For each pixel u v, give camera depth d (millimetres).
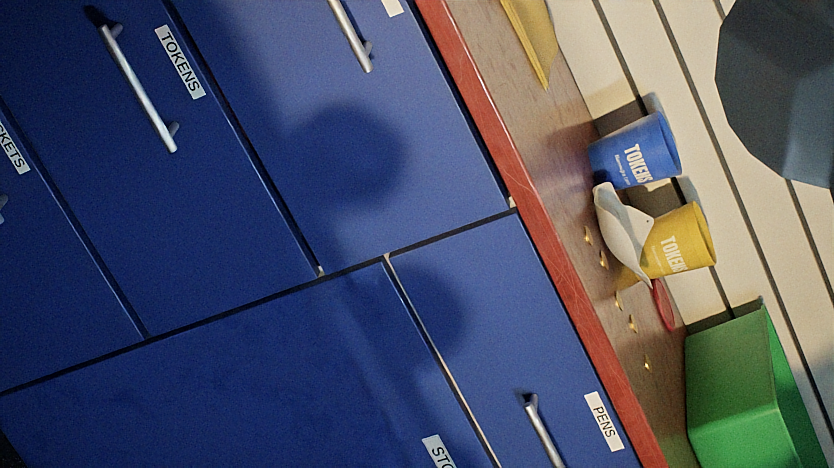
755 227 2076
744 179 2042
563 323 1658
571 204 1708
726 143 2018
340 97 1556
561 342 1671
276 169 1609
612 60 1981
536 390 1708
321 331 1705
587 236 1722
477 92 1521
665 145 1857
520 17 1767
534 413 1676
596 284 1688
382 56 1526
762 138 80
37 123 1619
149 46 1555
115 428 1820
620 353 1684
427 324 1683
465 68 1509
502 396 1719
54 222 1681
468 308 1665
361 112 1561
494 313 1664
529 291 1643
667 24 1962
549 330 1665
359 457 1790
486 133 1542
